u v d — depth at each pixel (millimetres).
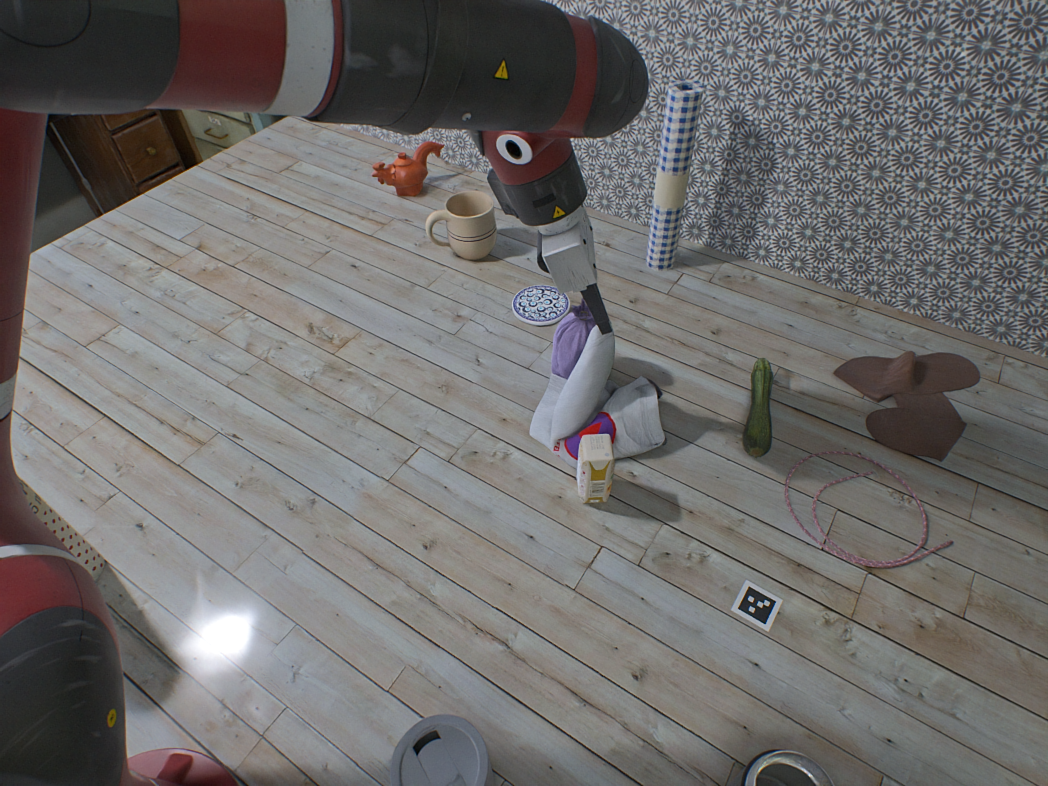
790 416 957
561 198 673
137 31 280
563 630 754
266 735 687
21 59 267
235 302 1162
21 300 462
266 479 905
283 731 689
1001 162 891
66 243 1296
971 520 836
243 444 947
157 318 1138
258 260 1243
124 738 439
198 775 654
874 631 744
